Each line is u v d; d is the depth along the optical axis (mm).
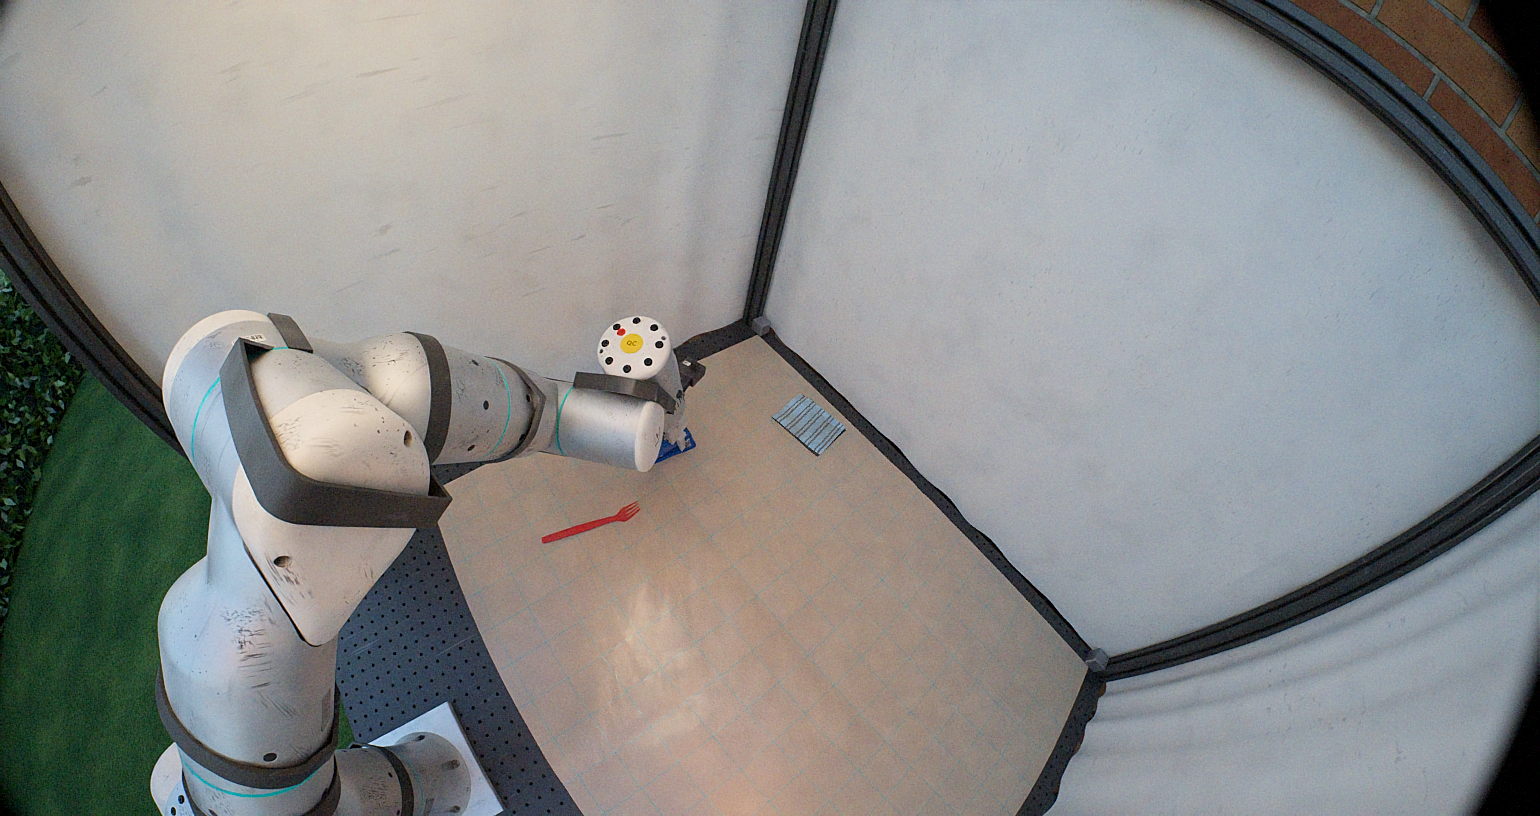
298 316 393
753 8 529
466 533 668
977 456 786
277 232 314
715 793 475
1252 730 233
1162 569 504
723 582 705
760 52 604
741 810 461
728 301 1081
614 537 726
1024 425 673
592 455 492
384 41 273
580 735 498
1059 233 493
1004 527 791
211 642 79
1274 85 172
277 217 305
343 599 130
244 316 140
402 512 156
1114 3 271
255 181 260
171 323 242
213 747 67
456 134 412
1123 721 478
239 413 97
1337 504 229
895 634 678
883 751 537
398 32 277
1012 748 537
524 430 372
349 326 468
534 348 767
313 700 119
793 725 559
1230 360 345
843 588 725
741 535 769
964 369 737
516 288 649
